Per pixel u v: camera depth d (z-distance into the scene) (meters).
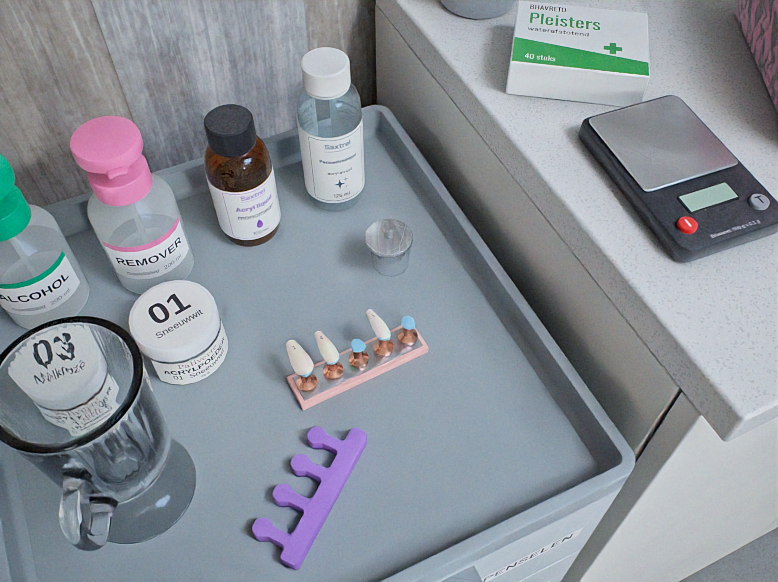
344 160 0.567
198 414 0.508
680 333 0.423
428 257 0.589
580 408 0.497
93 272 0.579
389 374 0.527
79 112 0.628
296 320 0.553
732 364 0.411
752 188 0.469
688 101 0.539
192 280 0.575
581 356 0.534
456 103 0.576
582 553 0.668
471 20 0.595
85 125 0.483
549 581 0.631
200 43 0.629
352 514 0.468
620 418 0.513
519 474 0.484
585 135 0.503
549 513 0.444
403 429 0.502
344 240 0.599
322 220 0.611
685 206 0.459
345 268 0.582
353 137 0.556
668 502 0.590
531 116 0.529
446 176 0.647
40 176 0.657
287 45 0.668
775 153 0.508
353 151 0.567
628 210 0.477
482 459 0.490
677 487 0.560
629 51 0.527
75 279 0.539
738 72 0.558
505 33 0.585
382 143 0.664
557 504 0.447
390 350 0.523
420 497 0.475
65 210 0.588
